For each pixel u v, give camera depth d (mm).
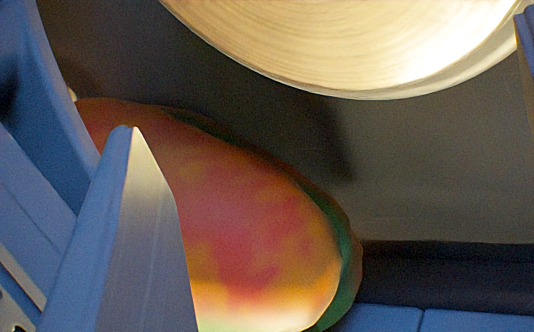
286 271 187
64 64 254
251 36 155
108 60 244
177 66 233
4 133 106
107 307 75
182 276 94
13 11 121
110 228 79
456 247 236
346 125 221
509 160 205
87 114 208
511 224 221
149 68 238
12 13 121
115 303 76
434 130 209
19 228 102
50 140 117
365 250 255
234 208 191
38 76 117
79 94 261
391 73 148
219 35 159
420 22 136
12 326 108
